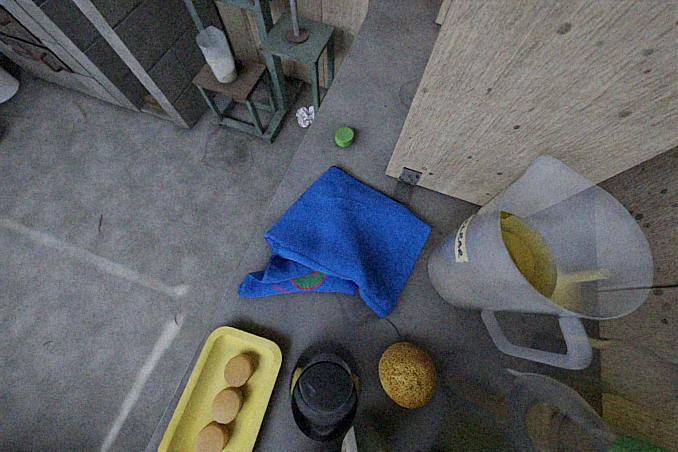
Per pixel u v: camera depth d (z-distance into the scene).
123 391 1.052
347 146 0.460
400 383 0.296
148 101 1.542
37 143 1.482
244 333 0.329
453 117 0.286
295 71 1.677
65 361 1.084
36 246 1.260
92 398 1.039
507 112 0.258
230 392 0.302
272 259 0.345
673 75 0.187
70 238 1.281
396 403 0.318
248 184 1.433
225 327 0.330
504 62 0.218
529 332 0.355
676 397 0.265
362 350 0.339
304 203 0.397
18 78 1.661
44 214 1.323
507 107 0.253
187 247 1.286
